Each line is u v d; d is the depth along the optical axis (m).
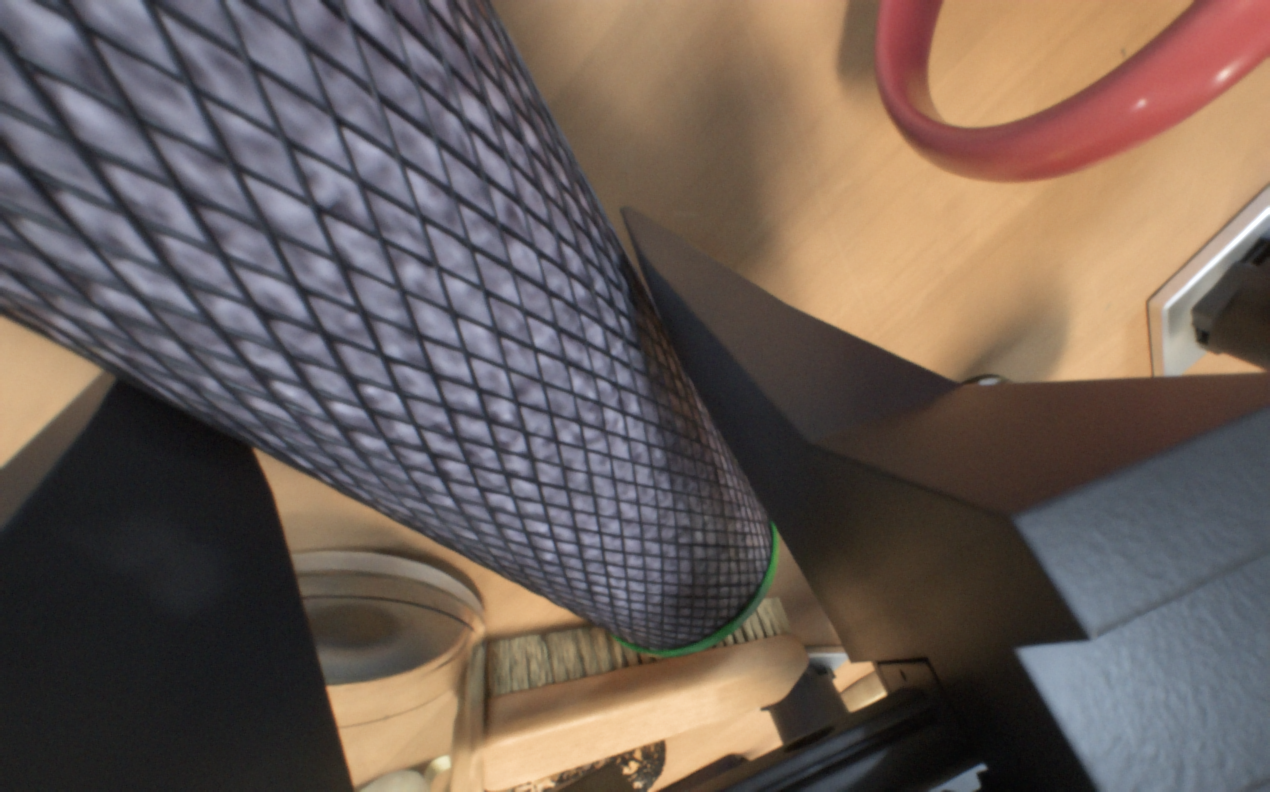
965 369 0.183
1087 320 0.194
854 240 0.123
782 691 0.247
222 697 0.053
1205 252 0.189
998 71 0.107
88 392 0.051
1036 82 0.113
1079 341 0.203
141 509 0.050
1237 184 0.172
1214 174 0.163
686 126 0.090
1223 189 0.171
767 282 0.121
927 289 0.145
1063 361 0.209
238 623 0.057
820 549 0.054
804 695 0.322
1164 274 0.194
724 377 0.051
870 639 0.053
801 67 0.091
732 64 0.086
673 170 0.094
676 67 0.083
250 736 0.055
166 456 0.054
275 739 0.058
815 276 0.125
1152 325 0.213
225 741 0.053
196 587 0.053
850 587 0.050
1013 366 0.195
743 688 0.216
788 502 0.056
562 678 0.179
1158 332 0.215
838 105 0.099
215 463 0.059
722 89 0.088
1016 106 0.115
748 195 0.104
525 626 0.181
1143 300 0.201
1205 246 0.190
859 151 0.107
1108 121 0.052
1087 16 0.107
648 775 0.292
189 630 0.052
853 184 0.112
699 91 0.087
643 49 0.080
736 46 0.085
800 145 0.101
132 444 0.051
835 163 0.107
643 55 0.080
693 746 0.398
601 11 0.075
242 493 0.061
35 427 0.081
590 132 0.085
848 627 0.064
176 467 0.054
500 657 0.175
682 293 0.051
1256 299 0.188
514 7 0.071
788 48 0.088
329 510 0.115
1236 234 0.183
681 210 0.100
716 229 0.106
